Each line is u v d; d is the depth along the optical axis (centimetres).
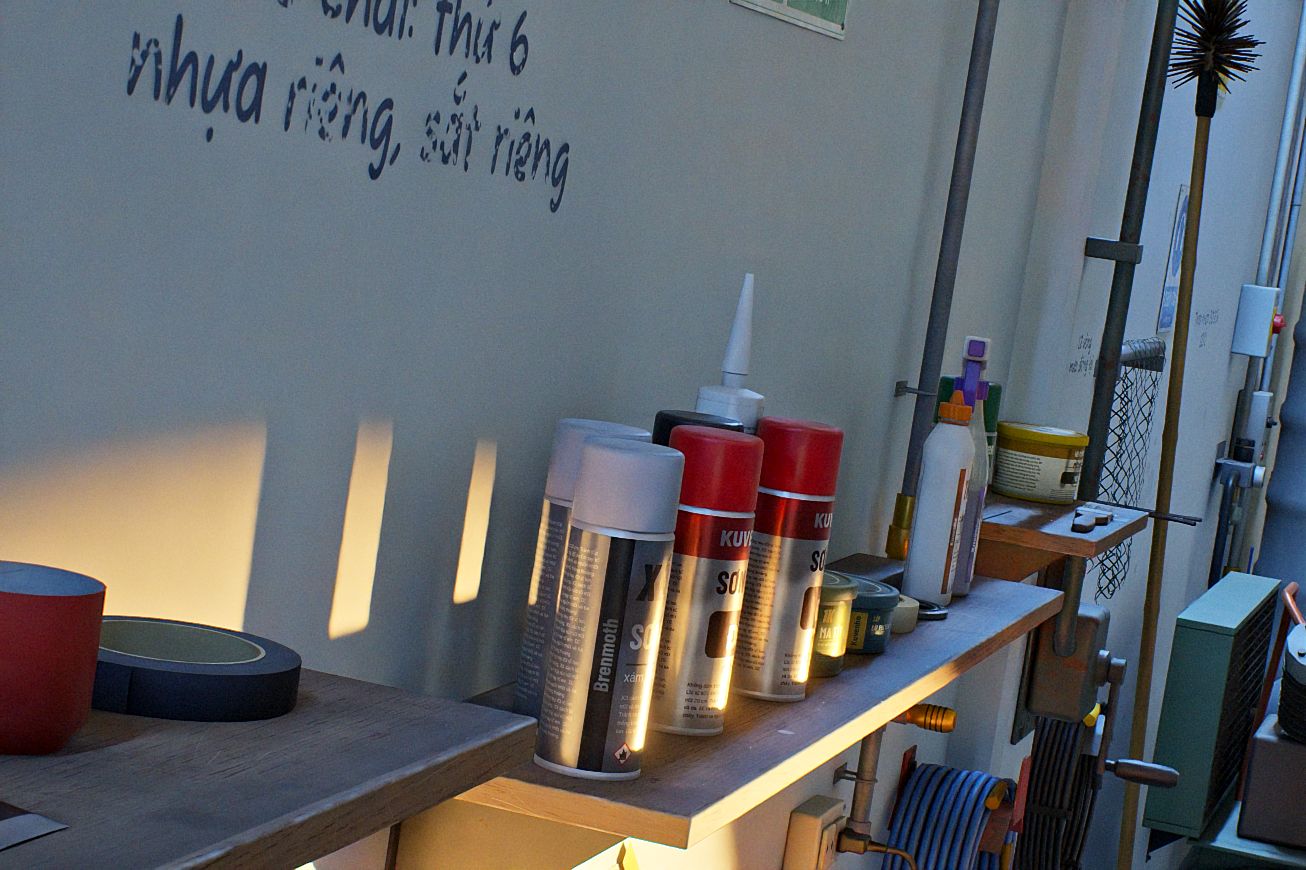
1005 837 347.4
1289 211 634.4
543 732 171.6
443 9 164.6
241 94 141.9
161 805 97.4
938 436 261.9
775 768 181.7
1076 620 360.8
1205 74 432.7
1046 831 394.3
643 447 170.6
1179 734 484.2
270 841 96.4
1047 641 366.2
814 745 191.1
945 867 325.0
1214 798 501.8
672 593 186.6
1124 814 442.7
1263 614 534.5
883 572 281.4
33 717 100.8
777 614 203.4
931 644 240.7
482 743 115.3
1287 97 602.5
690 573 186.2
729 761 181.2
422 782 109.4
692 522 185.9
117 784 99.4
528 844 177.8
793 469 202.4
